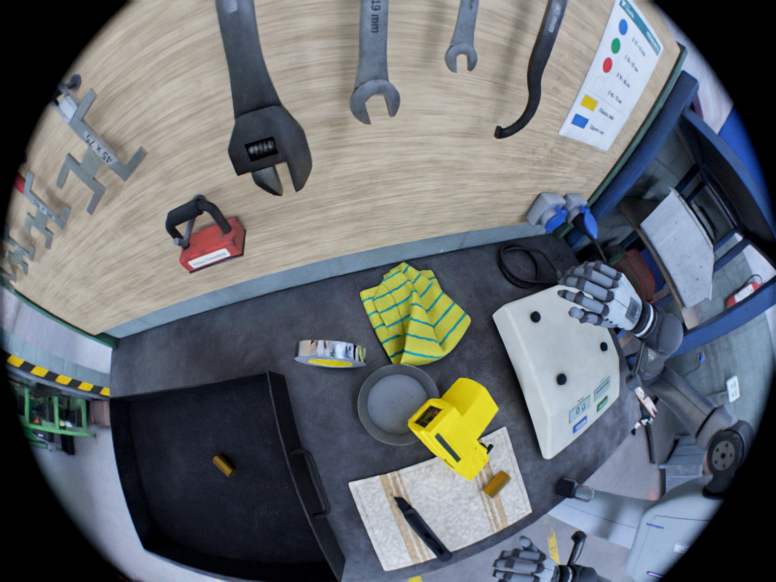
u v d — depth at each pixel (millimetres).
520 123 194
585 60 123
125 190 130
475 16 86
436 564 232
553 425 314
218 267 318
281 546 222
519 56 140
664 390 252
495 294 508
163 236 215
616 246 1064
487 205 393
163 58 55
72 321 189
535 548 159
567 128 239
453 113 213
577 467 315
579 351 372
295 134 156
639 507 161
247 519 240
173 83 81
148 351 377
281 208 272
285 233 315
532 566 126
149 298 294
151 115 91
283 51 109
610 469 893
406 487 317
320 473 323
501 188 356
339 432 363
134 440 250
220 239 217
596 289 238
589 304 245
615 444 326
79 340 977
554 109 208
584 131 242
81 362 884
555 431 314
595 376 346
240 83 99
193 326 426
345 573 215
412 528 267
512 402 397
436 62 151
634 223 429
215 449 299
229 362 400
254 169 169
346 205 308
